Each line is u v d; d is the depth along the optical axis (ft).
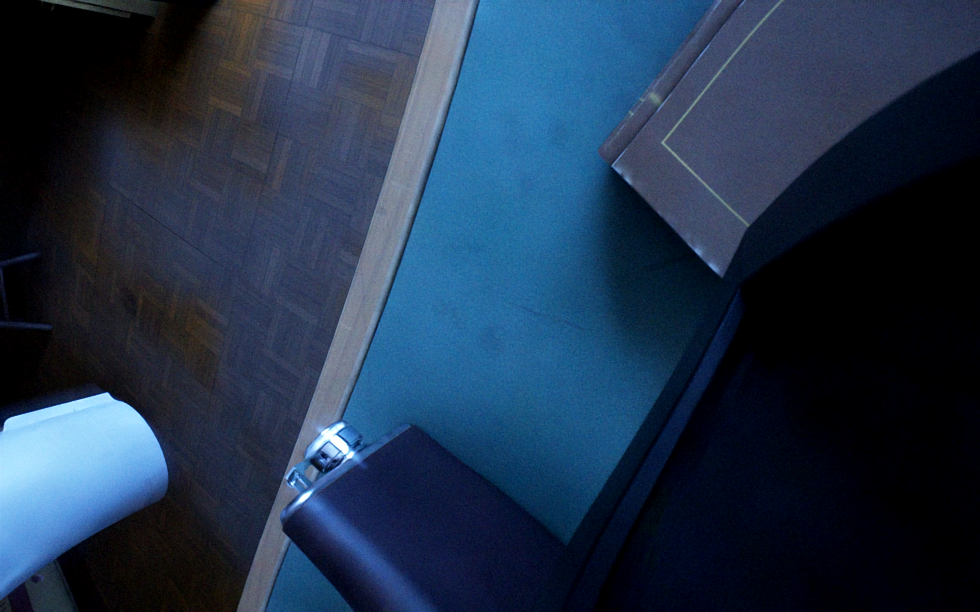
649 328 0.608
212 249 4.656
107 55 5.786
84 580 6.012
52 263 6.475
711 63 0.496
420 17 3.601
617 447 0.613
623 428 0.612
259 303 4.318
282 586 0.945
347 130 3.902
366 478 0.605
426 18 3.575
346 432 0.686
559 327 0.684
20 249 7.129
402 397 0.819
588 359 0.653
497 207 0.753
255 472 4.292
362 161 3.818
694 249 0.498
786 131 0.450
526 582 0.526
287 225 4.180
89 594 5.888
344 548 0.508
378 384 0.846
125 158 5.477
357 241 3.809
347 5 3.949
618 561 0.168
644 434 0.203
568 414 0.659
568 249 0.687
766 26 0.463
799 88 0.445
